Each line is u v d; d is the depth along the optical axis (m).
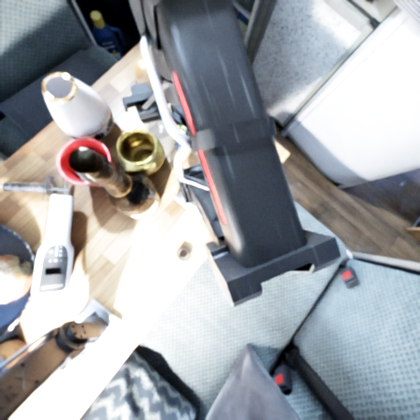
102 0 1.450
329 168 1.396
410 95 0.817
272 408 0.613
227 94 0.143
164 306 0.531
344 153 1.219
